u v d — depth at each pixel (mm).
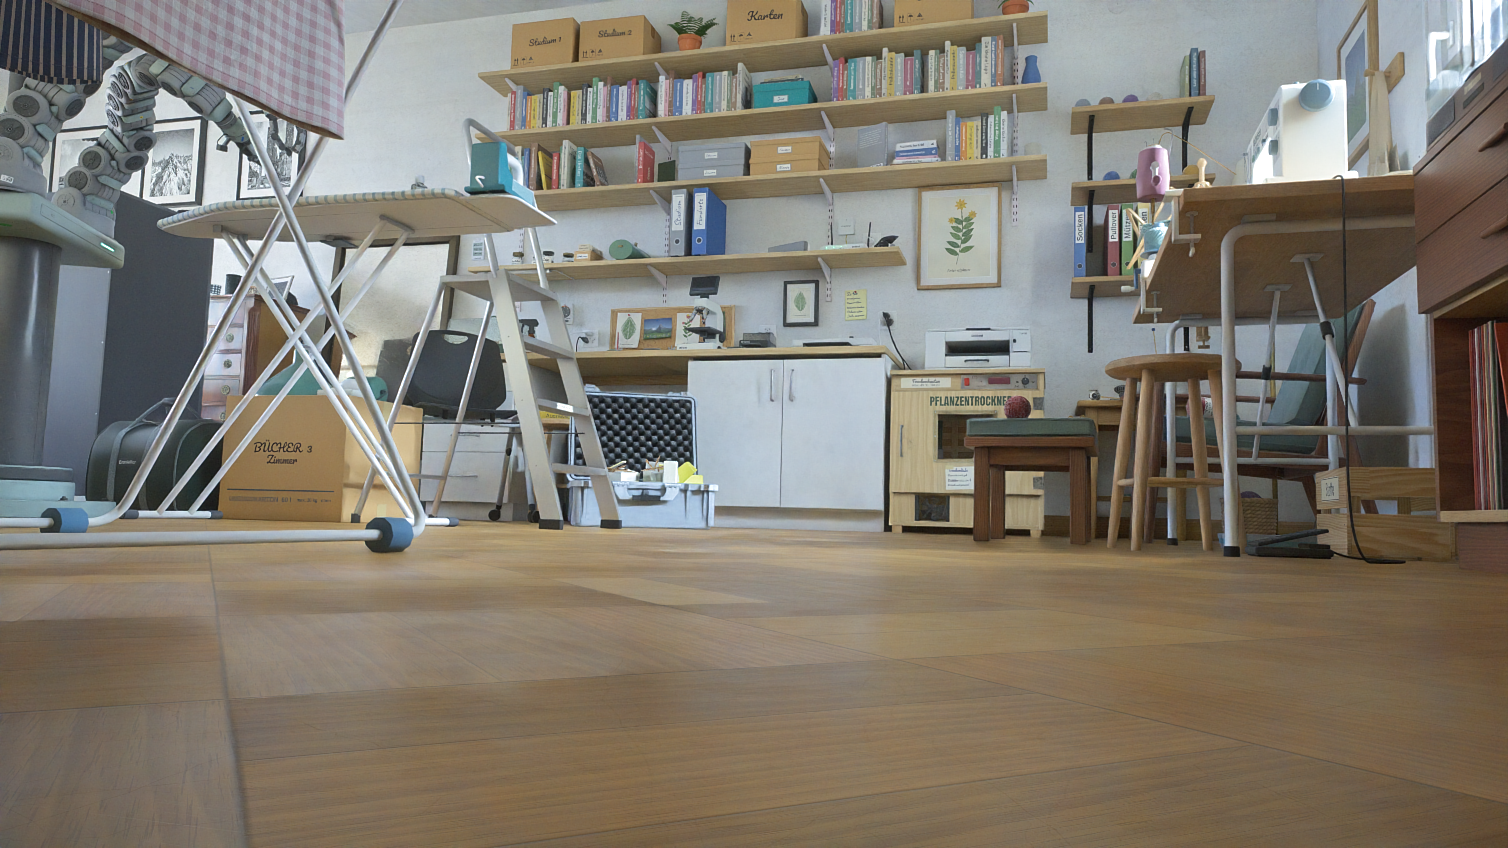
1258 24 4369
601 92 4942
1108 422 4022
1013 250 4566
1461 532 1737
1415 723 320
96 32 1316
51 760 232
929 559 1487
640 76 5066
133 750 242
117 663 368
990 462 2908
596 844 182
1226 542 2058
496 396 4323
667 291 5012
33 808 196
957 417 4503
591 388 4096
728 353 4262
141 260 4217
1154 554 2059
